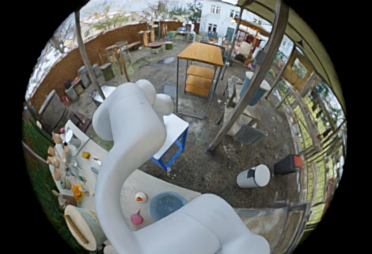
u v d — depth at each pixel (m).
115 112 0.131
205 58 0.920
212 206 0.088
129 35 3.121
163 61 2.909
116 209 0.050
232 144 1.517
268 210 0.358
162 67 2.647
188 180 1.218
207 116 1.764
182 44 4.487
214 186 1.187
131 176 0.519
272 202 0.983
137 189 0.484
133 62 2.933
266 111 2.040
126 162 0.086
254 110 0.821
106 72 2.056
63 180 0.303
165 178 1.211
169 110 0.496
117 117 0.123
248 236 0.052
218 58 0.978
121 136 0.102
